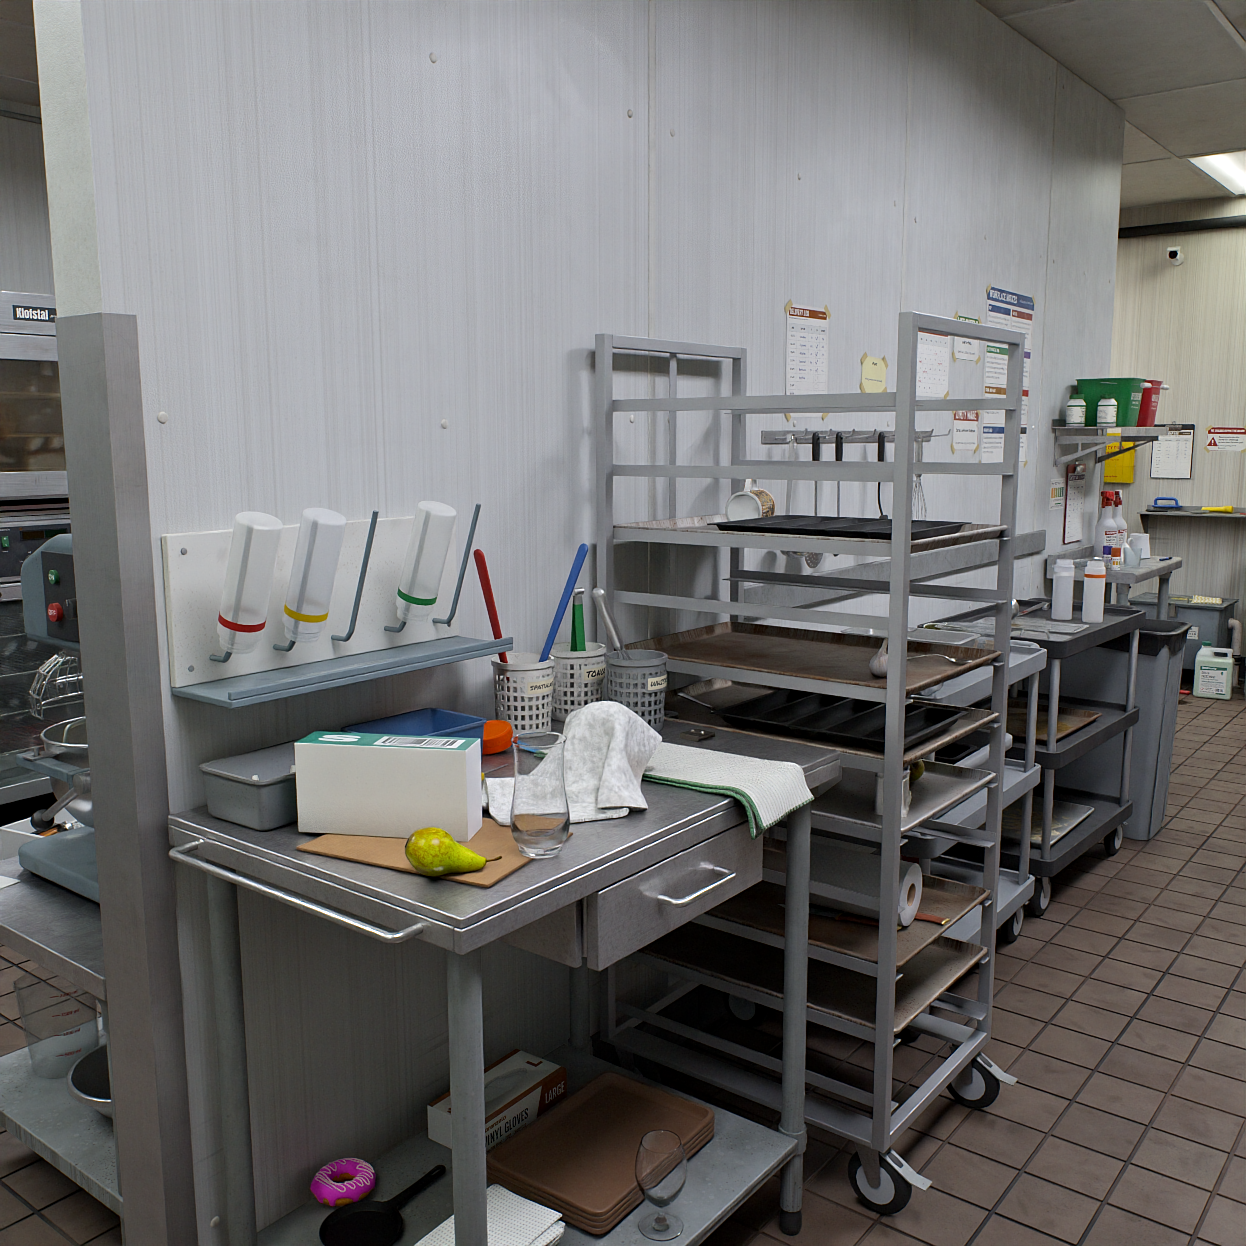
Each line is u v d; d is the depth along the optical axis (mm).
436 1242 1702
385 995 2085
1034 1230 2158
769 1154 2050
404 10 1914
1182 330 6893
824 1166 2349
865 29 3109
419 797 1560
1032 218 4176
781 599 3009
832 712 2427
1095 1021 2916
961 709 2449
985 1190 2266
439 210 2013
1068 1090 2610
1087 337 4774
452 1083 1419
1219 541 6913
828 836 2841
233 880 1520
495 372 2154
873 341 3311
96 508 1636
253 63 1709
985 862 2475
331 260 1848
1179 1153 2380
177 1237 1792
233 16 1677
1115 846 4036
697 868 1705
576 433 2348
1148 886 3783
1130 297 7045
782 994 2280
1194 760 5237
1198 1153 2380
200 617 1708
